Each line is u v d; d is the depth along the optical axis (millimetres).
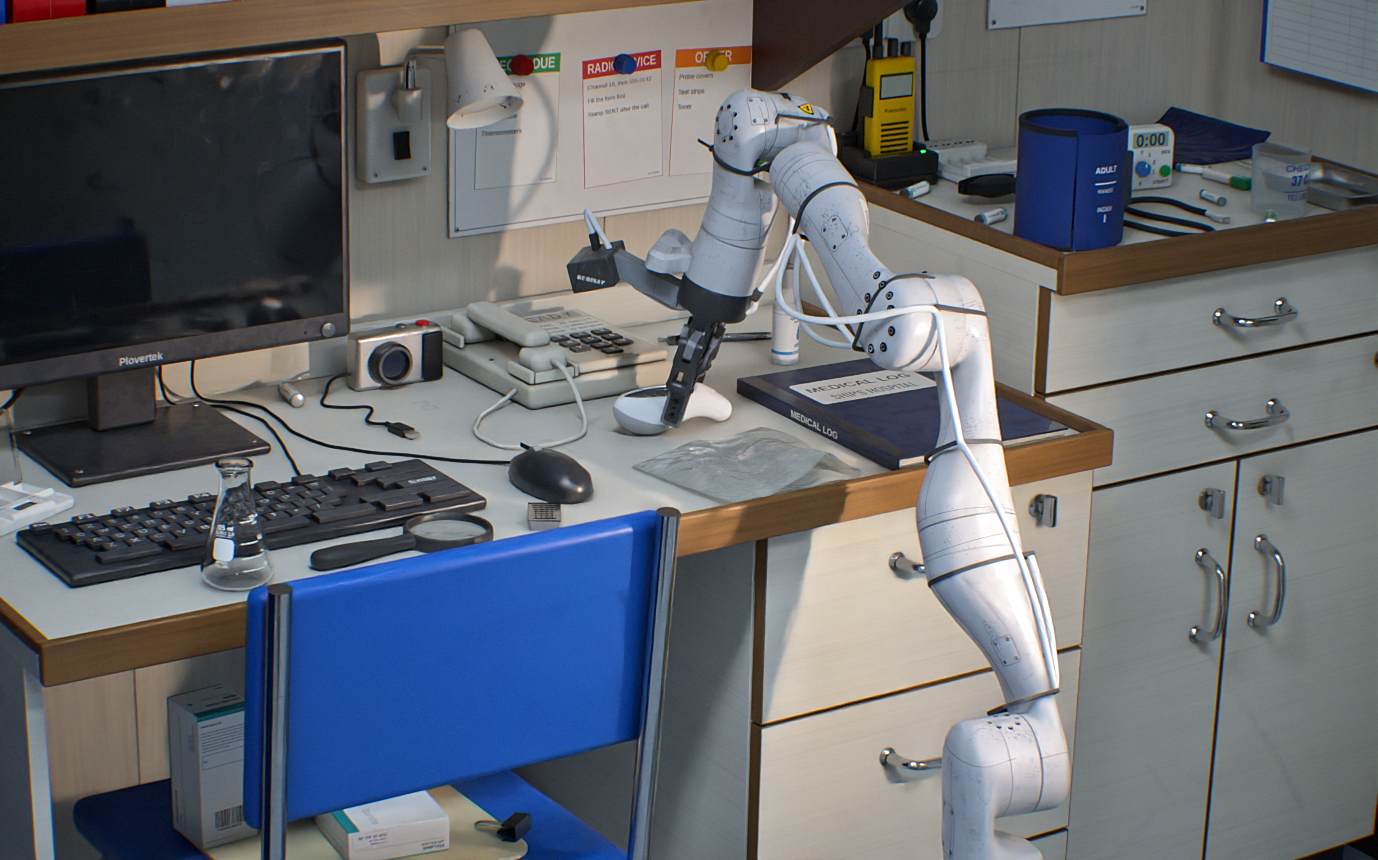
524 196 3445
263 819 2600
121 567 2746
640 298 3548
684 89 3523
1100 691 3482
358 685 2620
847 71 3653
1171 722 3563
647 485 3028
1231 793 3658
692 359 3098
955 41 3730
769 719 3068
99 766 3351
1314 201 3563
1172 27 3920
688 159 3553
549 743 2765
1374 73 3691
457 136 3375
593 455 3112
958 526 2791
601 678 2769
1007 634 2787
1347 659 3709
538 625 2705
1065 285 3250
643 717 2793
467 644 2669
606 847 2912
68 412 3185
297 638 2566
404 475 2979
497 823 2933
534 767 3479
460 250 3426
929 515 2809
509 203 3436
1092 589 3429
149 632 2618
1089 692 3473
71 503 2926
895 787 3189
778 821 3113
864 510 3023
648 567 2749
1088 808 3526
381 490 2955
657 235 3567
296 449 3111
